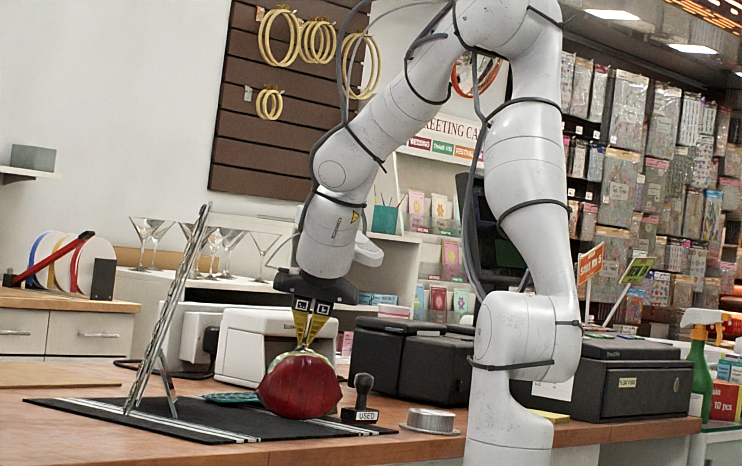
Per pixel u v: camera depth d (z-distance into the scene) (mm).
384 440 2256
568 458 2756
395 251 6769
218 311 2878
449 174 7610
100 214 5728
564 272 1812
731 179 10026
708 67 8994
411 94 2073
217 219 6161
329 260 2249
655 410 3026
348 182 2158
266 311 2755
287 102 6521
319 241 2237
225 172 6247
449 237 7302
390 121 2104
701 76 9461
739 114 10000
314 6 6599
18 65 5327
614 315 8913
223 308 2888
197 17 6042
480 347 1787
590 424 2811
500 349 1753
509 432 1758
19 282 5070
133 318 5119
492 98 7886
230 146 6255
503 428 1758
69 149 5567
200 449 1951
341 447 2148
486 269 3059
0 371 2425
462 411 2766
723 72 9127
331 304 2324
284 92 6497
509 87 7977
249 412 2337
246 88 6292
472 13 1981
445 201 7345
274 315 2688
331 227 2221
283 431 2177
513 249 3159
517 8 1958
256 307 2969
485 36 1973
